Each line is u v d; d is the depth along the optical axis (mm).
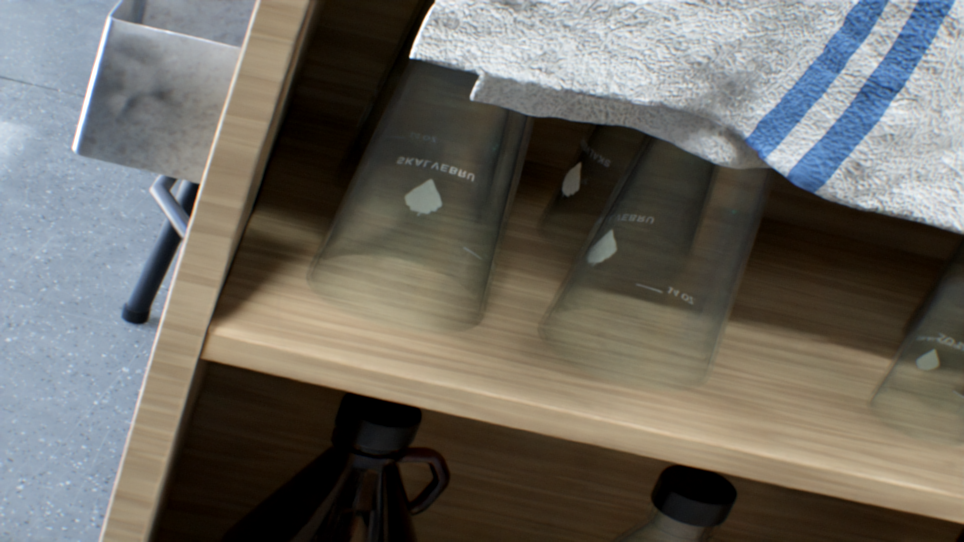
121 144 902
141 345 1770
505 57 691
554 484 1272
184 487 1279
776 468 865
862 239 1177
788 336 999
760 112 713
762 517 1284
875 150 694
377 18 1110
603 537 1294
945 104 691
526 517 1286
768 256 1104
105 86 887
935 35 669
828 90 695
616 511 1283
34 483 1502
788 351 980
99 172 2127
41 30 2529
